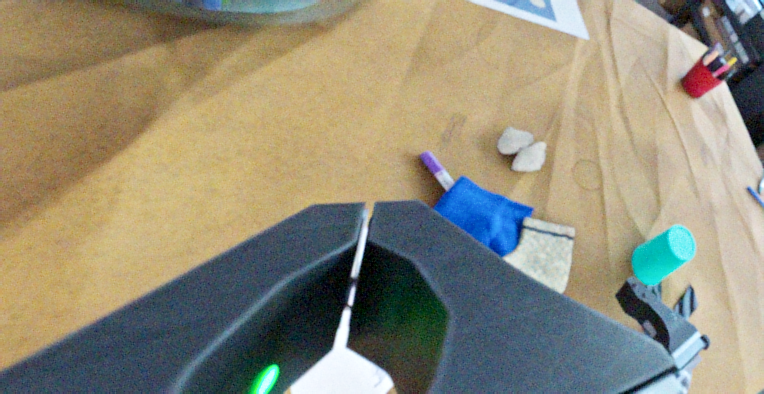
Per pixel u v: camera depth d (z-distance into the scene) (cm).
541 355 5.3
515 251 44.8
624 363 5.5
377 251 6.9
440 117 49.6
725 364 61.0
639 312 31.7
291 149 36.1
